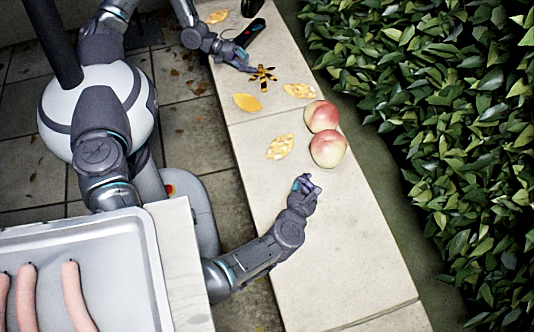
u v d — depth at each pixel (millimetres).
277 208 892
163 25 2382
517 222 673
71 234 528
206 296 461
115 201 642
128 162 907
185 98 1954
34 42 2434
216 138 1764
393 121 1215
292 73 1192
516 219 652
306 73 1185
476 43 911
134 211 534
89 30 957
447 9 1006
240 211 1502
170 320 422
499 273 752
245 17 1395
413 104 1064
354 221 842
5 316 441
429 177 983
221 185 1594
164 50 2229
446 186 872
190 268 490
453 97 893
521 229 662
